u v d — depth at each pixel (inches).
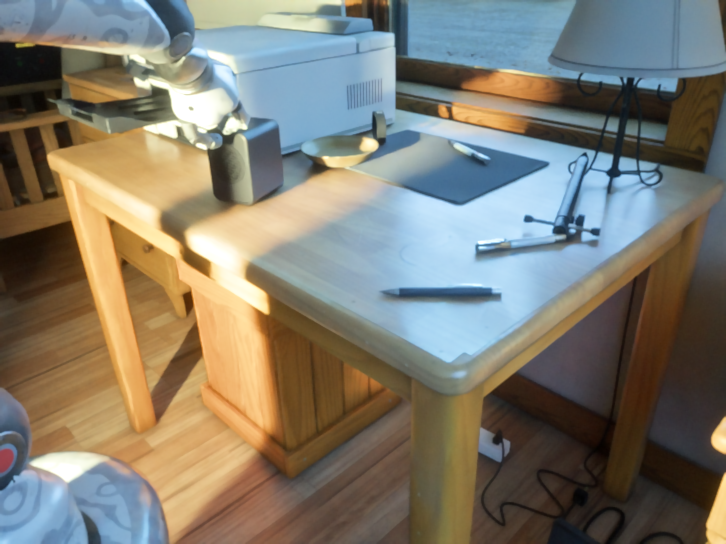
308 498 54.07
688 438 51.42
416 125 53.78
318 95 46.76
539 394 60.99
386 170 42.60
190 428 62.35
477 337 24.49
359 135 51.31
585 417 57.79
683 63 31.99
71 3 19.70
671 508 52.27
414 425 26.07
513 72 57.49
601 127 47.81
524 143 48.21
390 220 35.18
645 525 50.80
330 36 48.18
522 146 47.50
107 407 65.52
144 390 60.29
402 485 55.14
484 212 35.93
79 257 98.19
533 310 26.20
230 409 60.69
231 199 37.81
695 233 40.46
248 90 42.24
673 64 31.93
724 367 47.04
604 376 55.35
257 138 36.24
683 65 32.00
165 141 50.97
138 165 45.35
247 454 58.95
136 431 61.67
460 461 25.91
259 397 56.06
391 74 51.60
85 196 49.39
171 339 76.78
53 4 19.12
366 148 46.12
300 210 36.83
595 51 33.32
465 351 23.66
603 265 29.78
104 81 74.62
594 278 28.87
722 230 43.64
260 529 51.28
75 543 22.83
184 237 35.04
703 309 46.63
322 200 38.21
